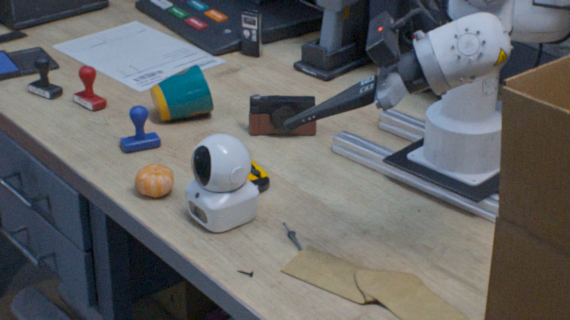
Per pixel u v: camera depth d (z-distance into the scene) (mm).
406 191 1602
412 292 1360
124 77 1972
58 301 2601
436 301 1349
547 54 1853
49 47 2102
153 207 1556
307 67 1984
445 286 1383
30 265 3003
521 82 1015
